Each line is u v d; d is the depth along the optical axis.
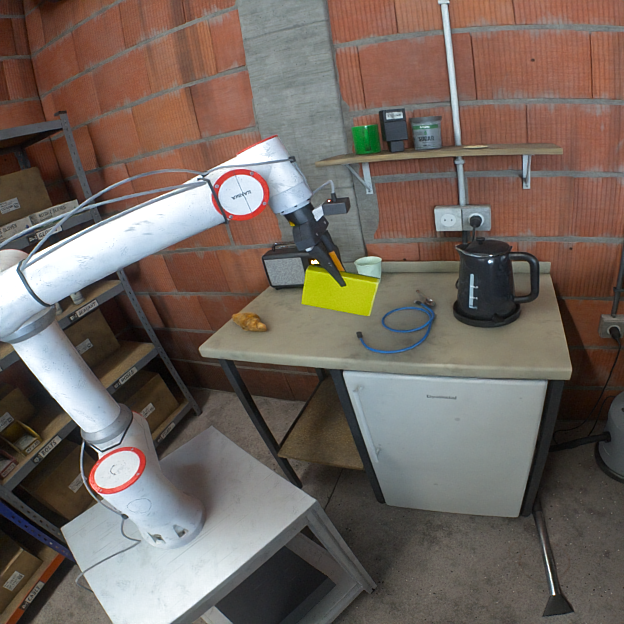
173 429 1.837
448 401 0.936
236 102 1.151
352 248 1.377
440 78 1.008
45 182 1.379
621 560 1.034
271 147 0.578
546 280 1.209
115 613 0.428
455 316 1.041
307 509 0.672
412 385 0.928
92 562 0.517
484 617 0.932
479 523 1.274
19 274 0.340
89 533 0.580
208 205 0.463
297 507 0.675
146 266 1.676
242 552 0.578
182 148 1.284
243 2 0.919
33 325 0.451
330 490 1.470
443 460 1.090
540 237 1.238
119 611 0.433
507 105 1.018
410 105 1.074
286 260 1.246
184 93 1.152
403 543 1.224
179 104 1.180
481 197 1.201
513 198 1.181
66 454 1.187
